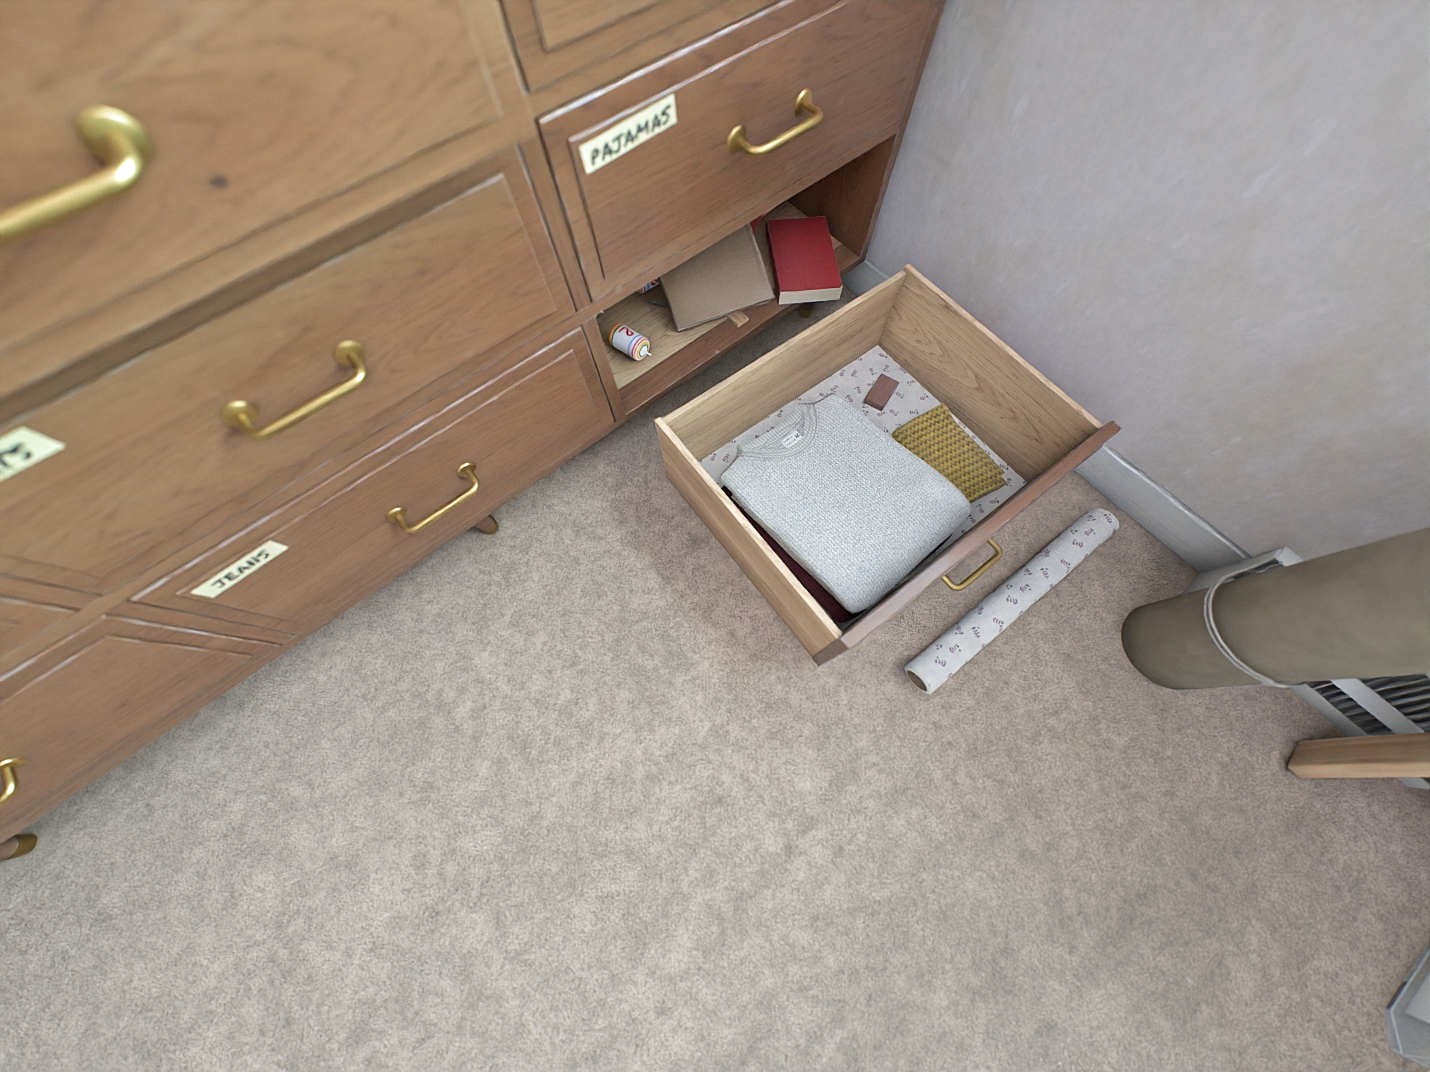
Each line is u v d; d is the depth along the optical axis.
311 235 0.333
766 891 0.710
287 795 0.755
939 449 0.930
